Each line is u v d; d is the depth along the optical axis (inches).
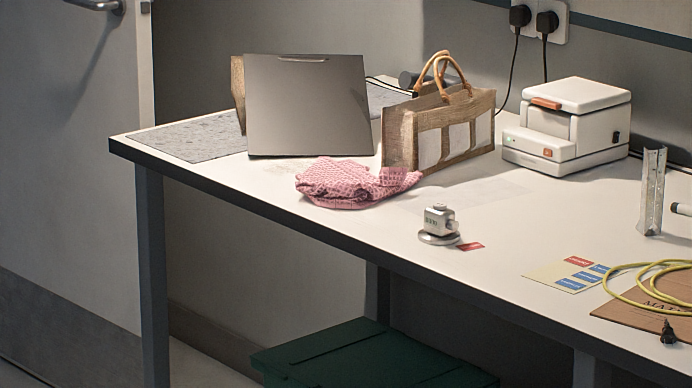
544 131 116.16
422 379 125.16
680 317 91.15
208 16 158.36
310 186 110.14
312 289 155.08
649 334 89.37
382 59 140.48
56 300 158.51
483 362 138.98
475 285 95.81
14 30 153.22
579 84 118.13
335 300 152.74
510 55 128.87
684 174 115.03
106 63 143.24
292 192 111.10
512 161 116.70
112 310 151.54
